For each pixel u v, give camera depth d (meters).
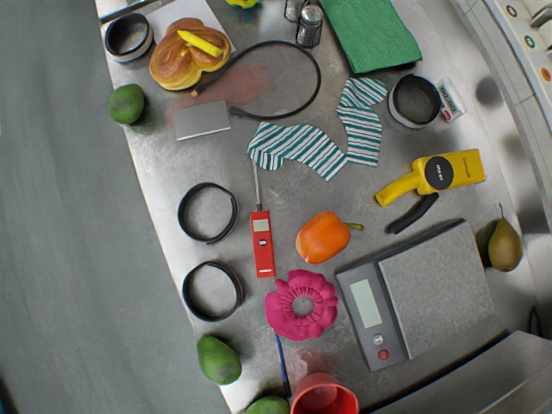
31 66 1.588
